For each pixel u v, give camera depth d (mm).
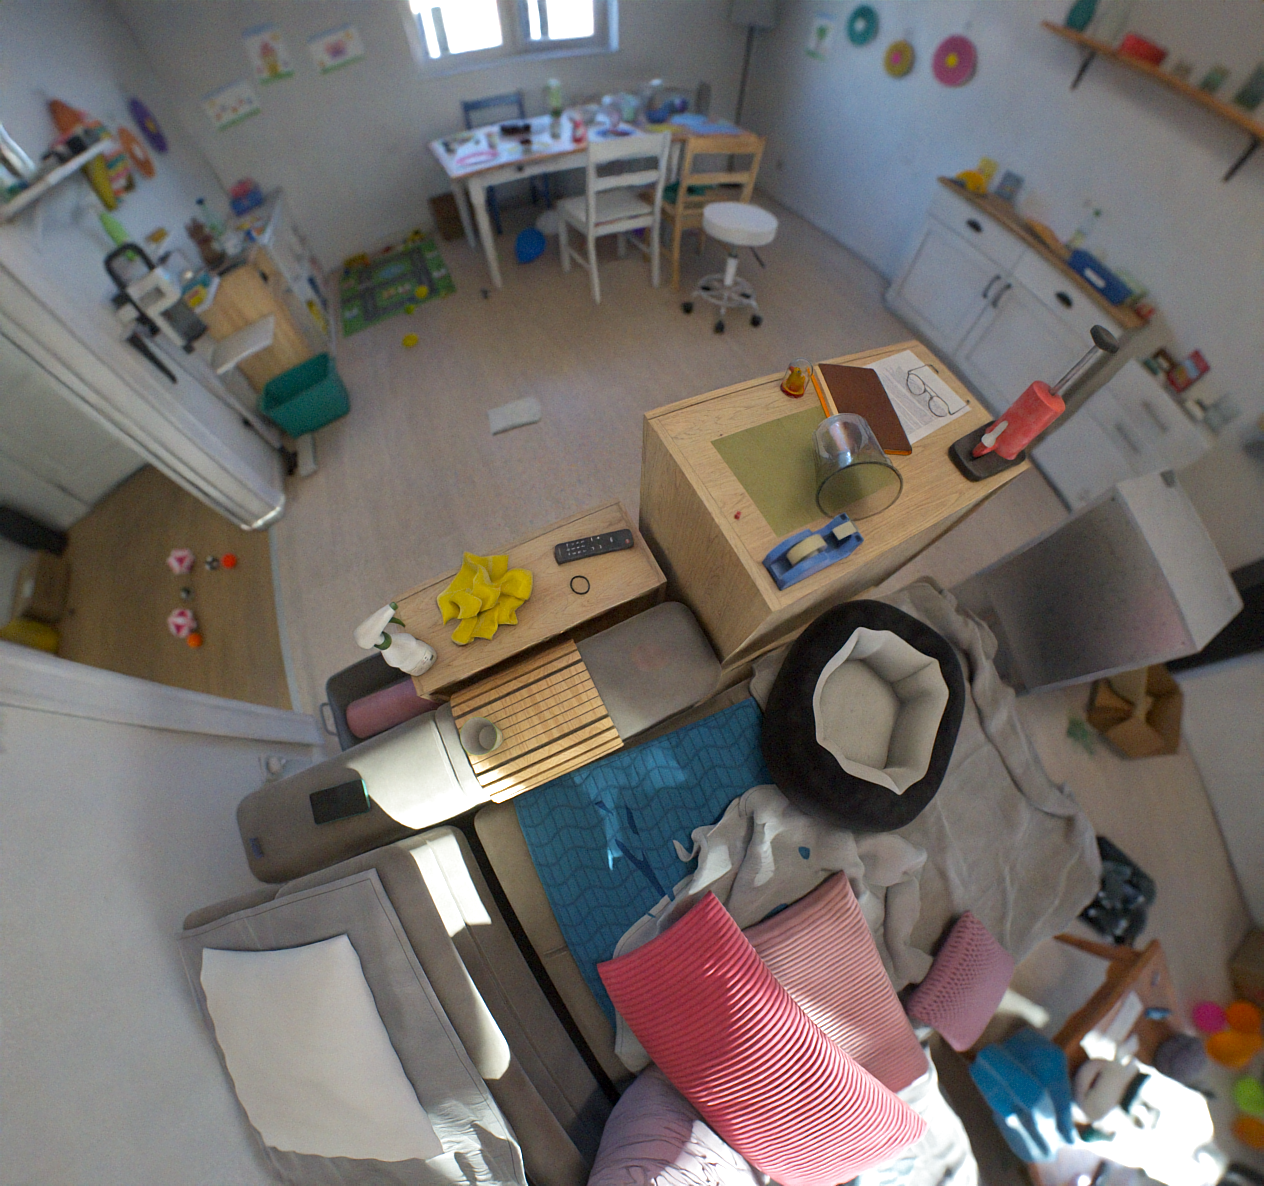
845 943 690
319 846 739
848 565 643
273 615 1471
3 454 1065
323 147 1628
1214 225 700
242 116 1221
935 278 1791
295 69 1168
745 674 1448
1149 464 1232
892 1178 539
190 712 786
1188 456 1054
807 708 863
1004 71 988
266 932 478
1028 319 1462
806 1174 410
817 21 1471
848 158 2044
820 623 917
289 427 1680
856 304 2241
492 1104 410
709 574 792
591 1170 397
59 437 1256
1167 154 699
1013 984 1028
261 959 413
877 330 2153
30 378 972
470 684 983
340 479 1696
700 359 1967
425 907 553
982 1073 704
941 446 743
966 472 708
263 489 1499
